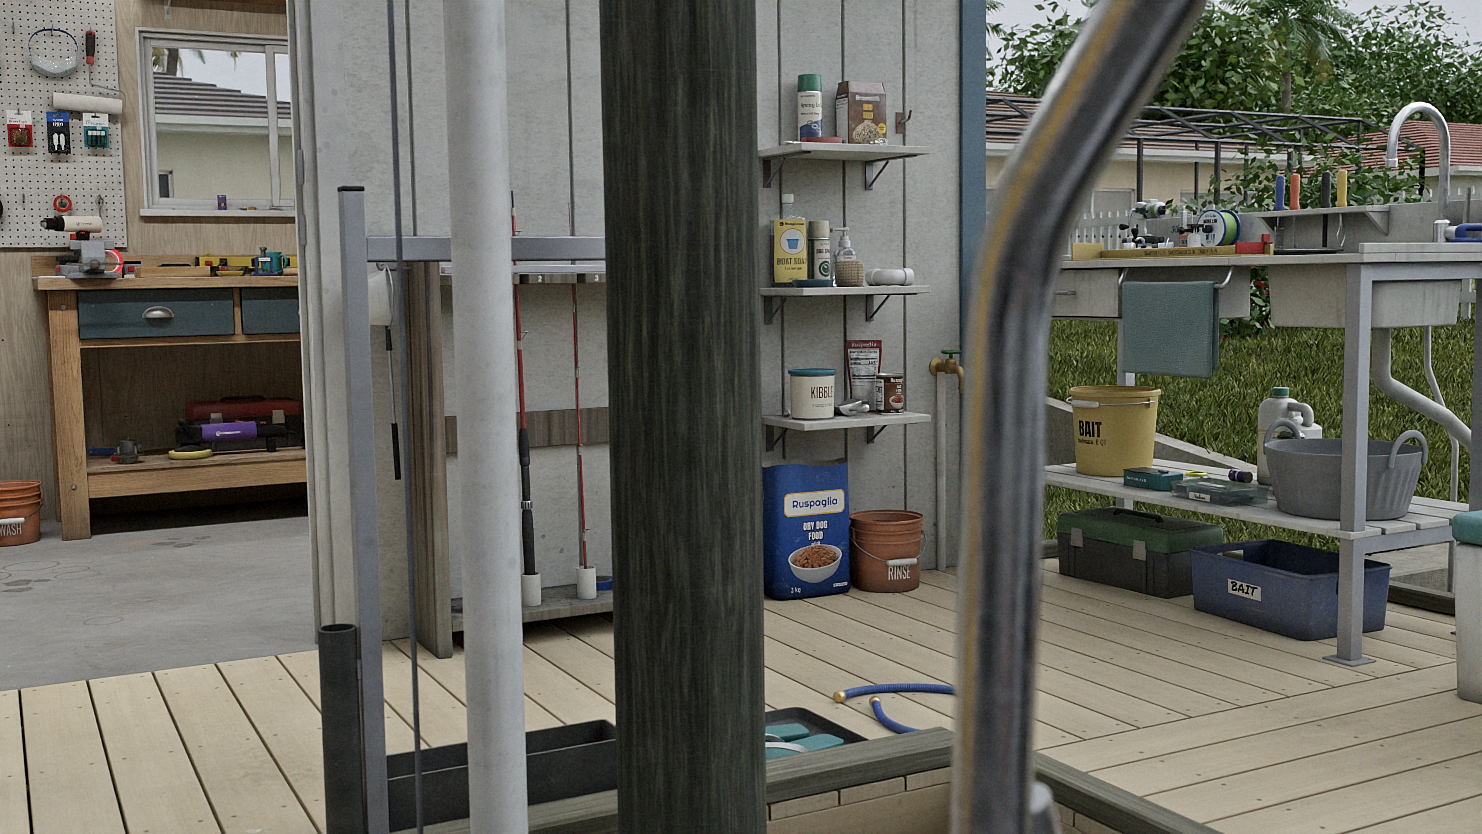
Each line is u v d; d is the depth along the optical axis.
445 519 3.266
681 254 1.869
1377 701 2.861
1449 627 3.441
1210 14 46.170
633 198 1.880
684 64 1.847
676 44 1.842
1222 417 6.886
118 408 5.455
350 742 2.101
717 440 1.900
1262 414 3.808
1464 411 7.331
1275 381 7.753
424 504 3.314
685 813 1.938
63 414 4.866
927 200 4.109
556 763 2.305
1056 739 2.656
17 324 5.272
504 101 1.712
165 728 2.802
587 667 3.199
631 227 1.886
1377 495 3.218
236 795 2.428
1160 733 2.682
